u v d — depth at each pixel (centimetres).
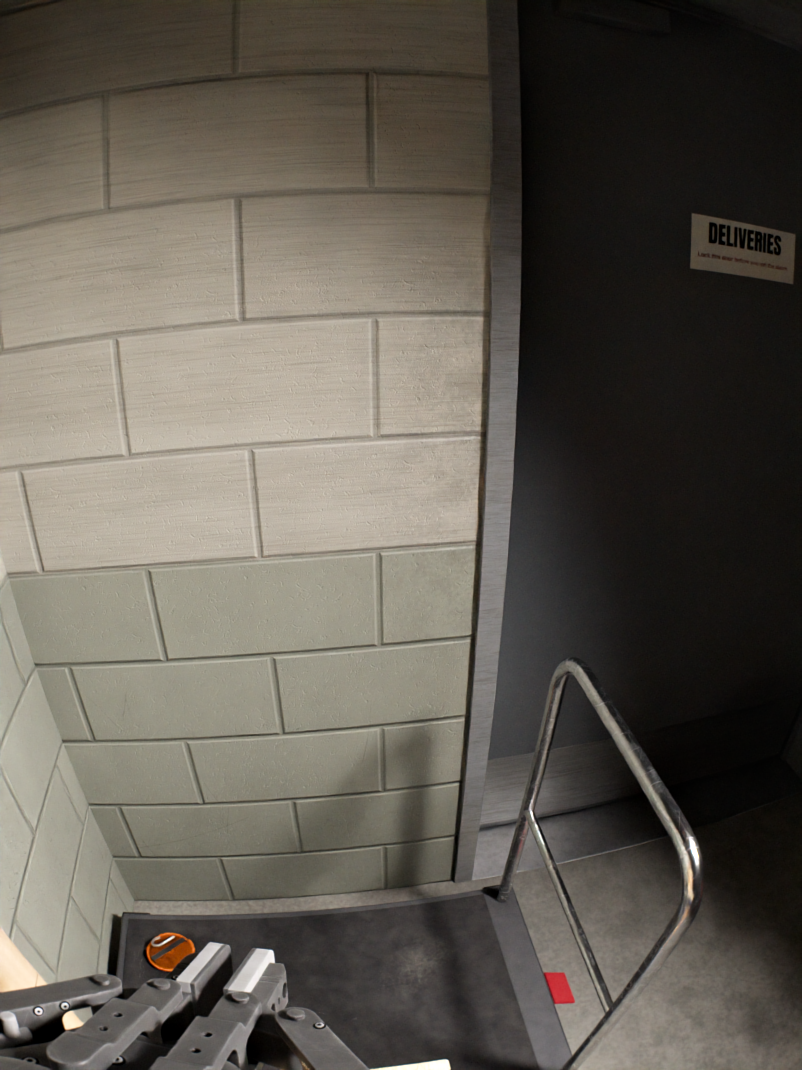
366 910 135.9
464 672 133.4
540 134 106.5
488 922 131.8
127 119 82.0
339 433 109.1
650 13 91.9
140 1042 12.8
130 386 100.3
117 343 97.0
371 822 149.1
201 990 17.2
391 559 120.2
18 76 74.4
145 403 101.9
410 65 84.8
